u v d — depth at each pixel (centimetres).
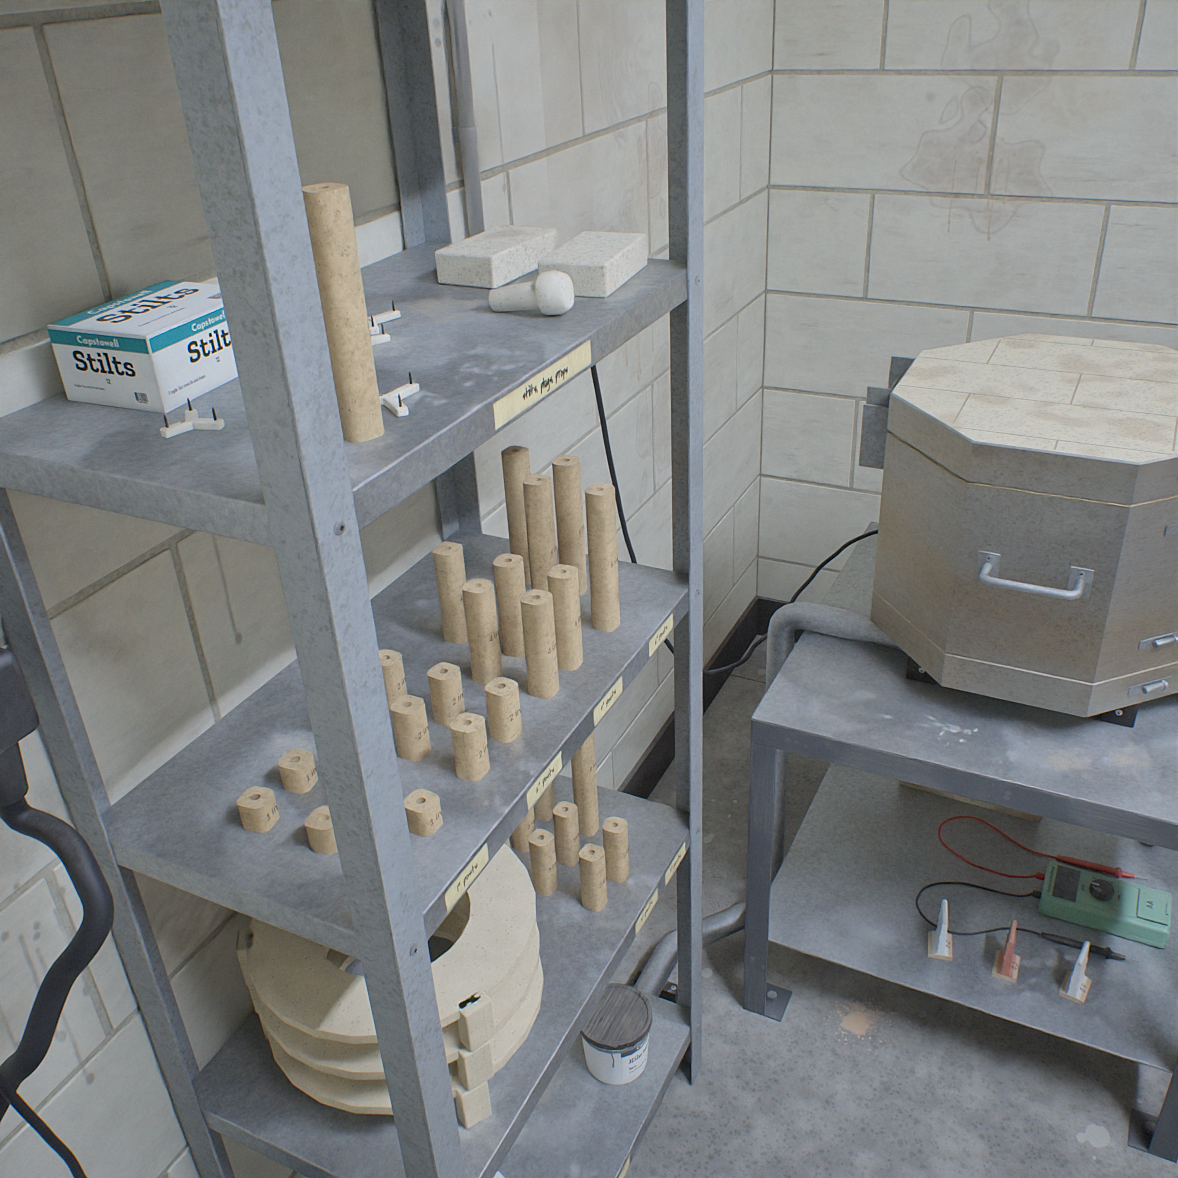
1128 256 193.5
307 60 100.1
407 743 96.9
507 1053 106.0
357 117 107.4
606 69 149.7
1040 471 123.7
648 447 186.6
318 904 83.7
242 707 105.9
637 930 127.1
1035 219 197.2
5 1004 89.6
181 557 97.7
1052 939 160.6
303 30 99.0
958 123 195.6
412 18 108.4
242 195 54.2
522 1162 140.0
